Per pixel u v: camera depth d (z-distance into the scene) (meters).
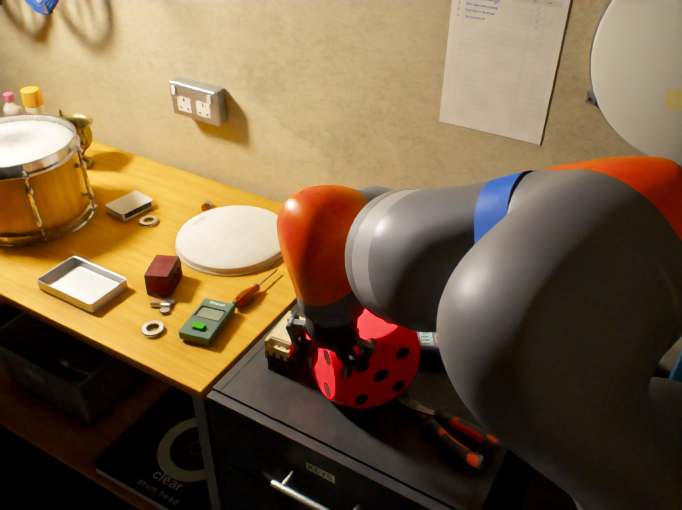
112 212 1.610
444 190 0.577
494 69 1.239
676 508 0.453
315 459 1.083
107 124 1.911
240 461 1.219
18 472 2.080
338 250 0.733
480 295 0.406
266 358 1.232
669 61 1.066
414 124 1.388
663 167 0.439
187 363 1.220
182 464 1.815
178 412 1.961
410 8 1.264
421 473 1.034
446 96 1.316
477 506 0.990
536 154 1.284
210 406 1.172
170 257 1.399
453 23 1.234
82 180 1.586
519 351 0.384
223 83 1.603
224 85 1.605
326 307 0.821
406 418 1.121
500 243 0.421
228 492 1.310
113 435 1.951
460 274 0.434
